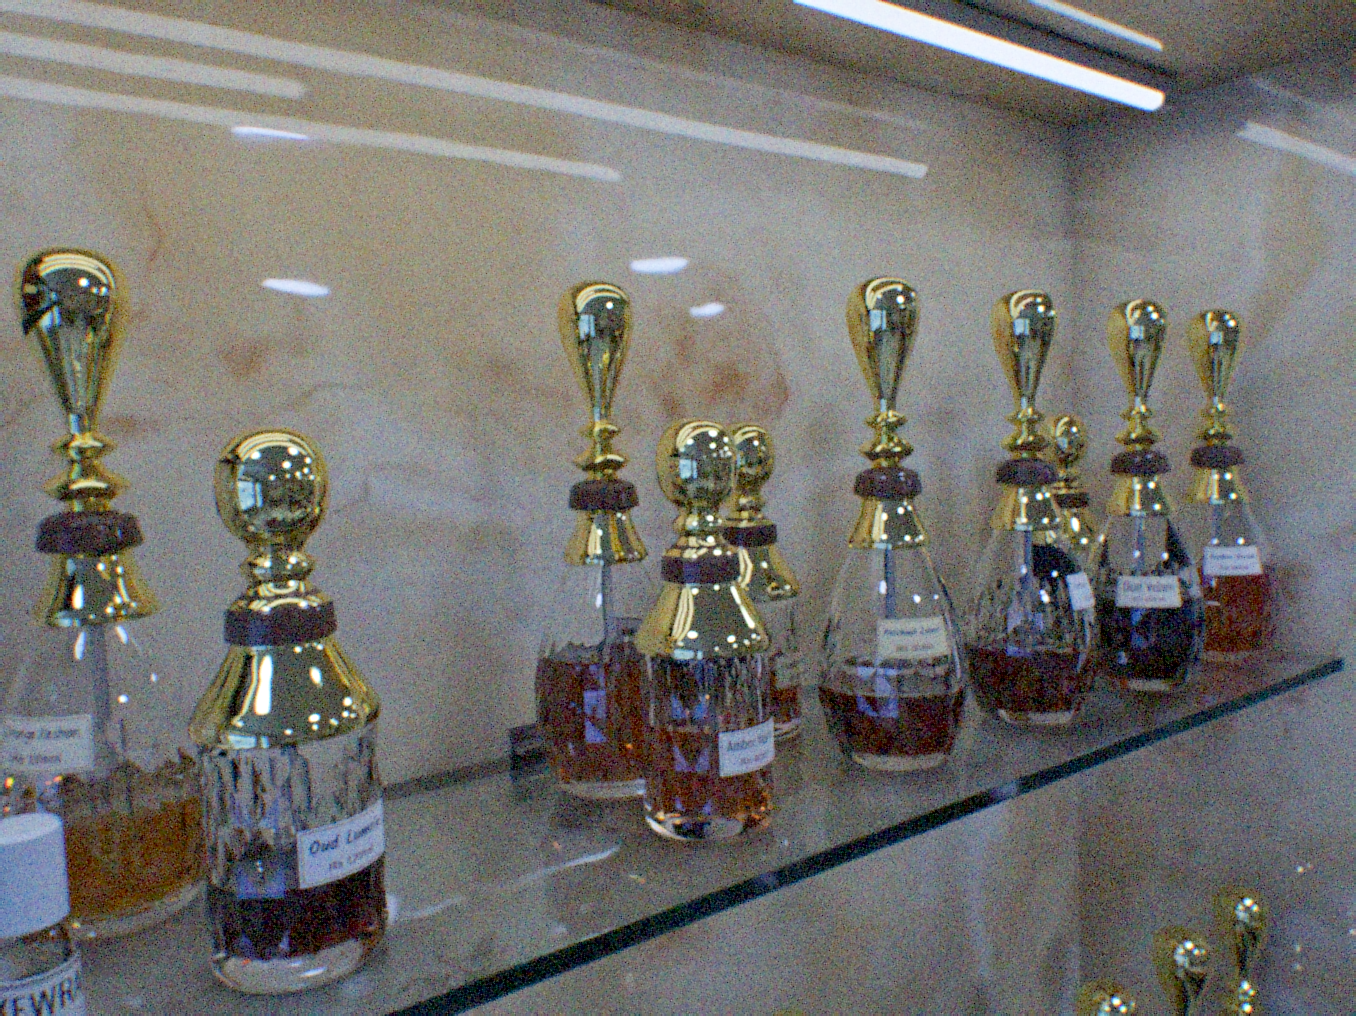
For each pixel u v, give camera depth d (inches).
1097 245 35.03
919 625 20.42
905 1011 31.86
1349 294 28.97
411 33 21.42
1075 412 36.15
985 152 32.82
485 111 22.48
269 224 19.86
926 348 31.43
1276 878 31.73
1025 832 35.33
